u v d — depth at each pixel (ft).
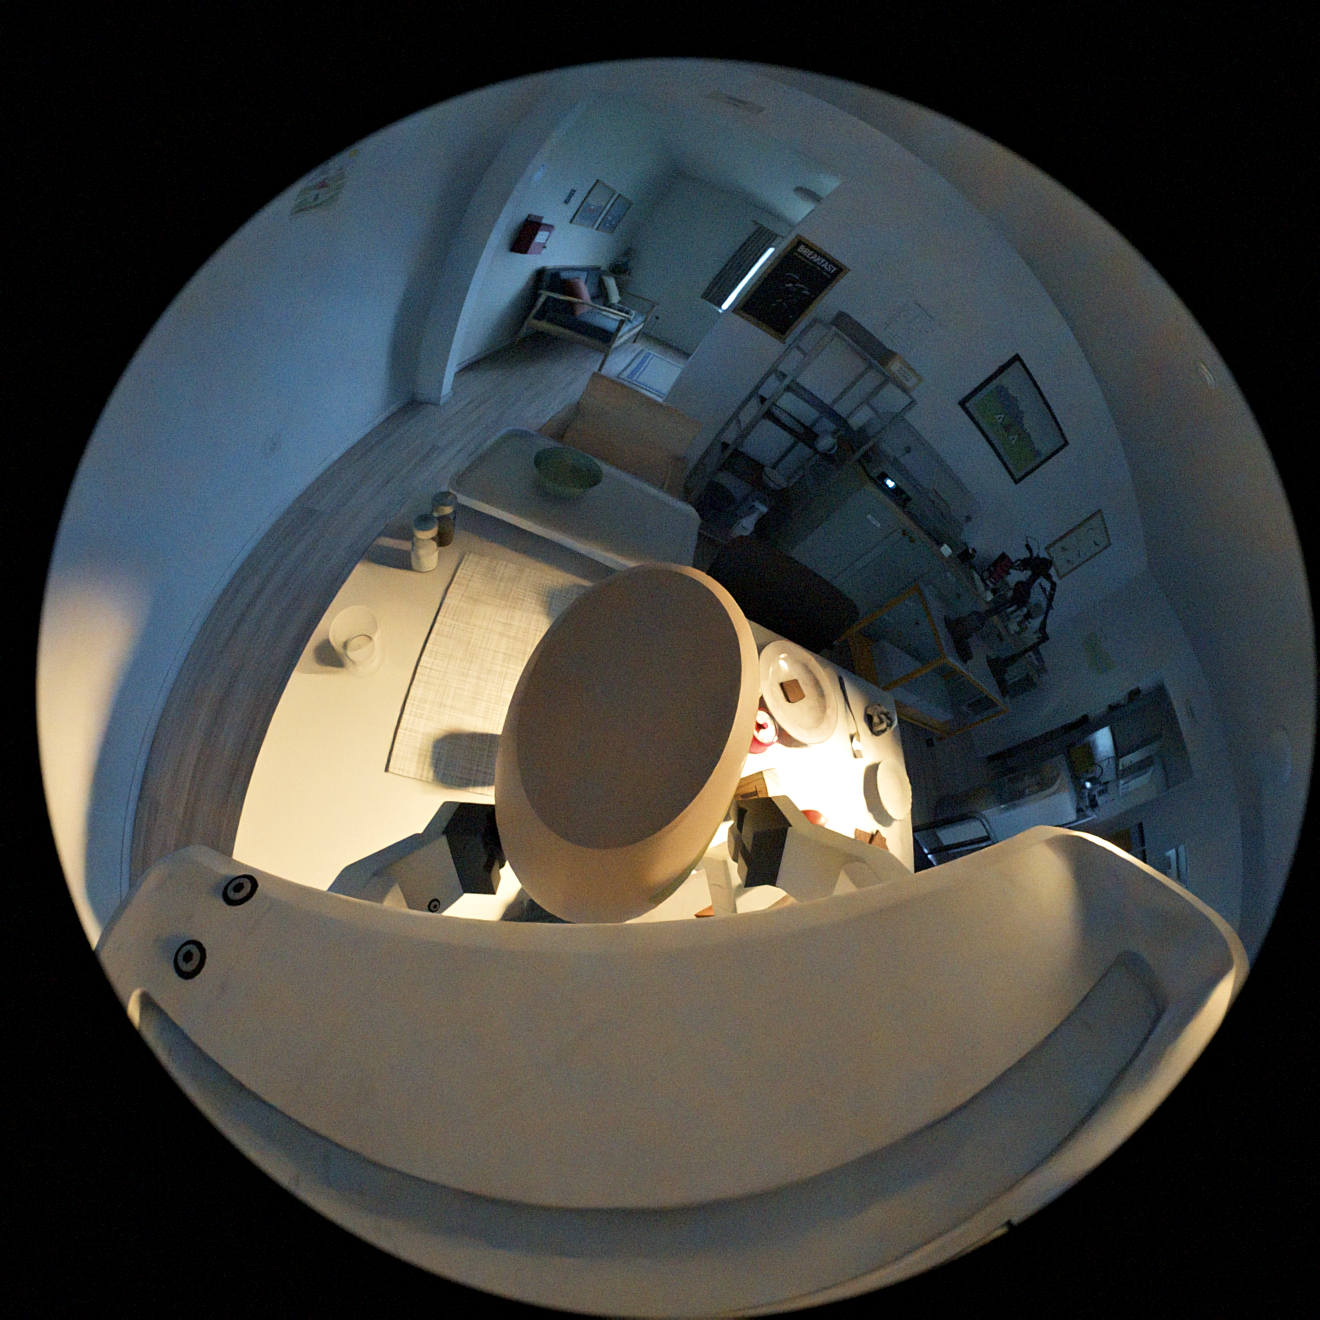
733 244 8.295
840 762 2.422
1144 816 4.354
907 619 6.967
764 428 5.629
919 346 3.653
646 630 0.261
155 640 1.308
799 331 3.989
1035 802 5.196
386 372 3.612
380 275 1.808
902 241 2.113
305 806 0.941
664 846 0.209
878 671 6.646
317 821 0.950
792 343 4.118
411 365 4.123
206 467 1.311
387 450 4.266
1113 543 5.145
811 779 2.221
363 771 1.121
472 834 0.238
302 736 1.021
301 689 1.072
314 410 2.619
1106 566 5.792
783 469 6.300
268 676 2.569
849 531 5.450
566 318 6.748
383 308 2.414
